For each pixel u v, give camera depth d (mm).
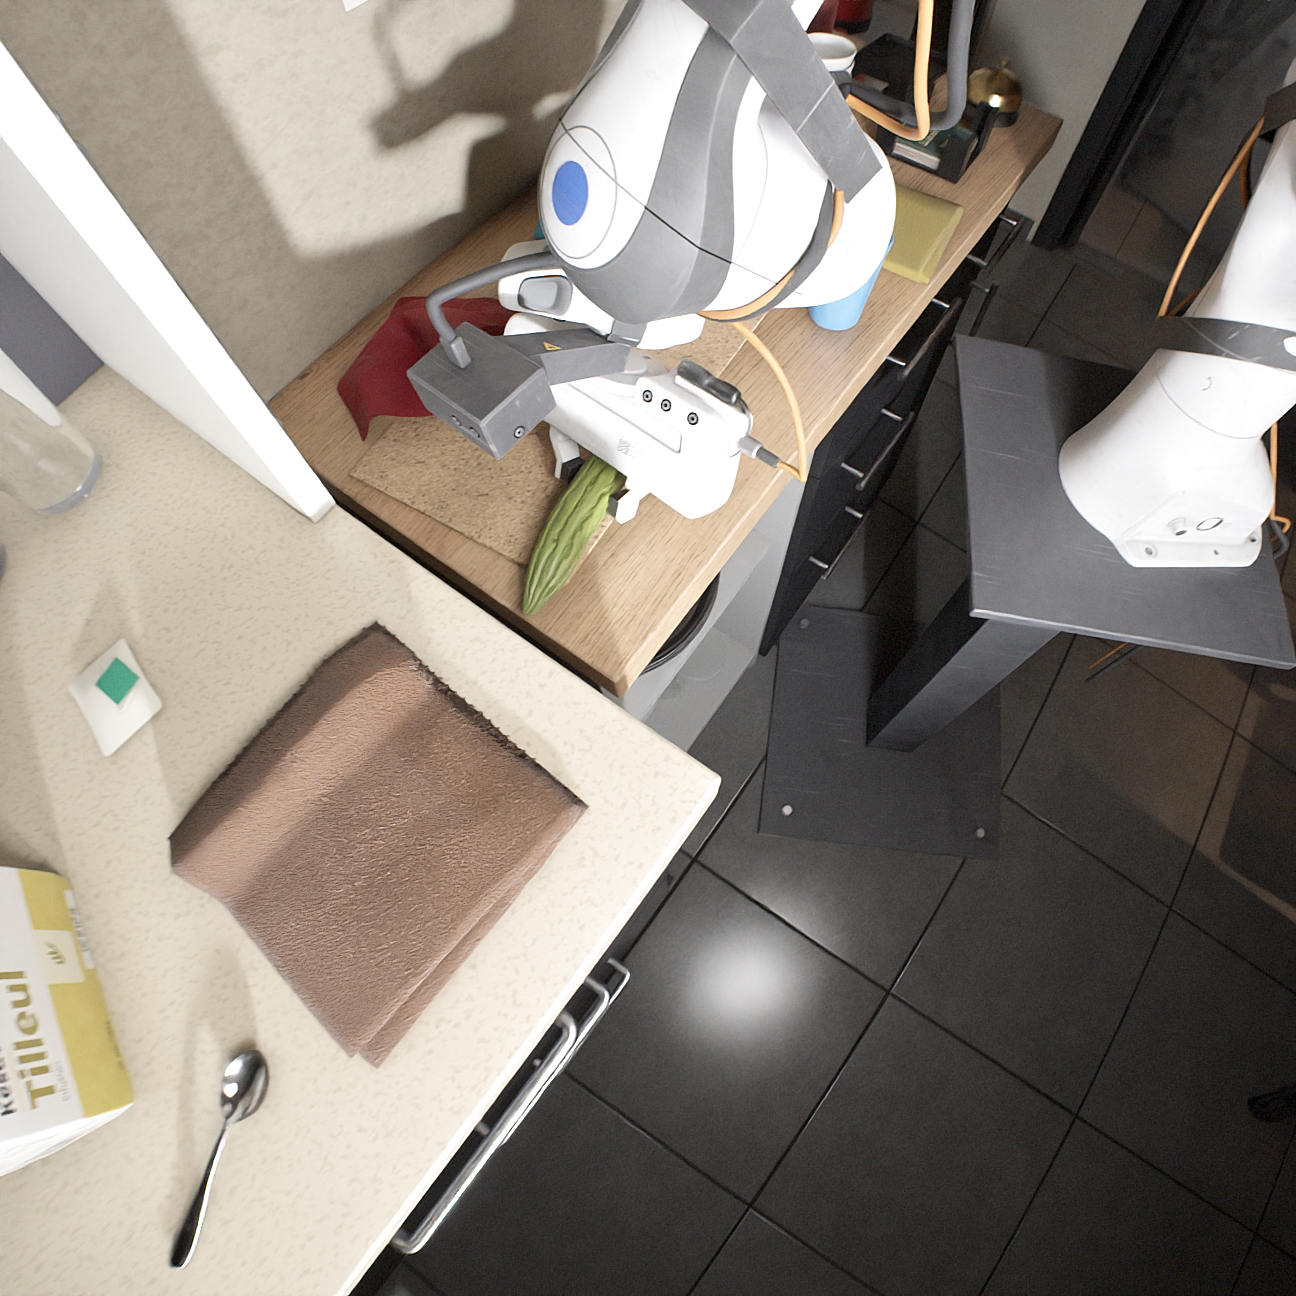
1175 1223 1049
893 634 1464
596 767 331
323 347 606
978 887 1287
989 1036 1187
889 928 1264
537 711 341
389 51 475
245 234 476
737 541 552
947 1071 1167
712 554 520
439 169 588
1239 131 1708
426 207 604
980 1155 1111
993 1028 1192
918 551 1550
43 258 272
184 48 364
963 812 1328
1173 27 2349
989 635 846
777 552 1020
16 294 365
